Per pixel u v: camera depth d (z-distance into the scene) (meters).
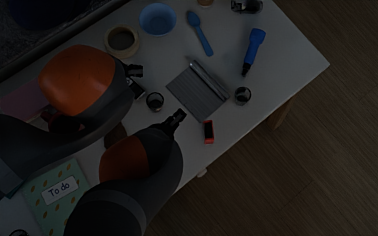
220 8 1.982
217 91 1.838
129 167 1.269
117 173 1.262
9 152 1.030
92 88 1.095
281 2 2.869
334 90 2.735
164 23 1.916
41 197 1.626
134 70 1.361
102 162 1.275
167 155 1.299
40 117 1.723
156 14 1.919
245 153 2.533
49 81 1.075
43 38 1.762
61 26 1.787
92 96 1.098
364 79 2.788
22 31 1.757
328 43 2.828
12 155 1.033
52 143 1.077
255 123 1.843
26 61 1.815
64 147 1.085
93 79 1.094
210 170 2.475
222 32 1.947
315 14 2.879
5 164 1.028
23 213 1.611
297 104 2.671
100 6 1.852
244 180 2.486
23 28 1.761
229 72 1.895
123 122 1.764
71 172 1.668
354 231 2.489
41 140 1.069
